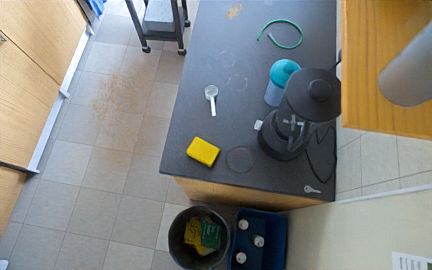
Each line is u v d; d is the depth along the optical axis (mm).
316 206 998
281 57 1034
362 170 716
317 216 972
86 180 1782
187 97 976
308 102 591
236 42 1060
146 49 2083
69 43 1874
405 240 518
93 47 2158
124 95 2002
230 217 1694
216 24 1092
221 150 905
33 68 1574
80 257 1617
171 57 2118
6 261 1557
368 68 424
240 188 917
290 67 778
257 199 1135
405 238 519
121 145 1865
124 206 1722
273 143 806
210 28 1085
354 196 735
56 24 1710
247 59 1031
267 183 865
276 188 860
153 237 1655
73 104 1980
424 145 509
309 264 971
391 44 440
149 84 2034
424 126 389
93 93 2011
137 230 1670
